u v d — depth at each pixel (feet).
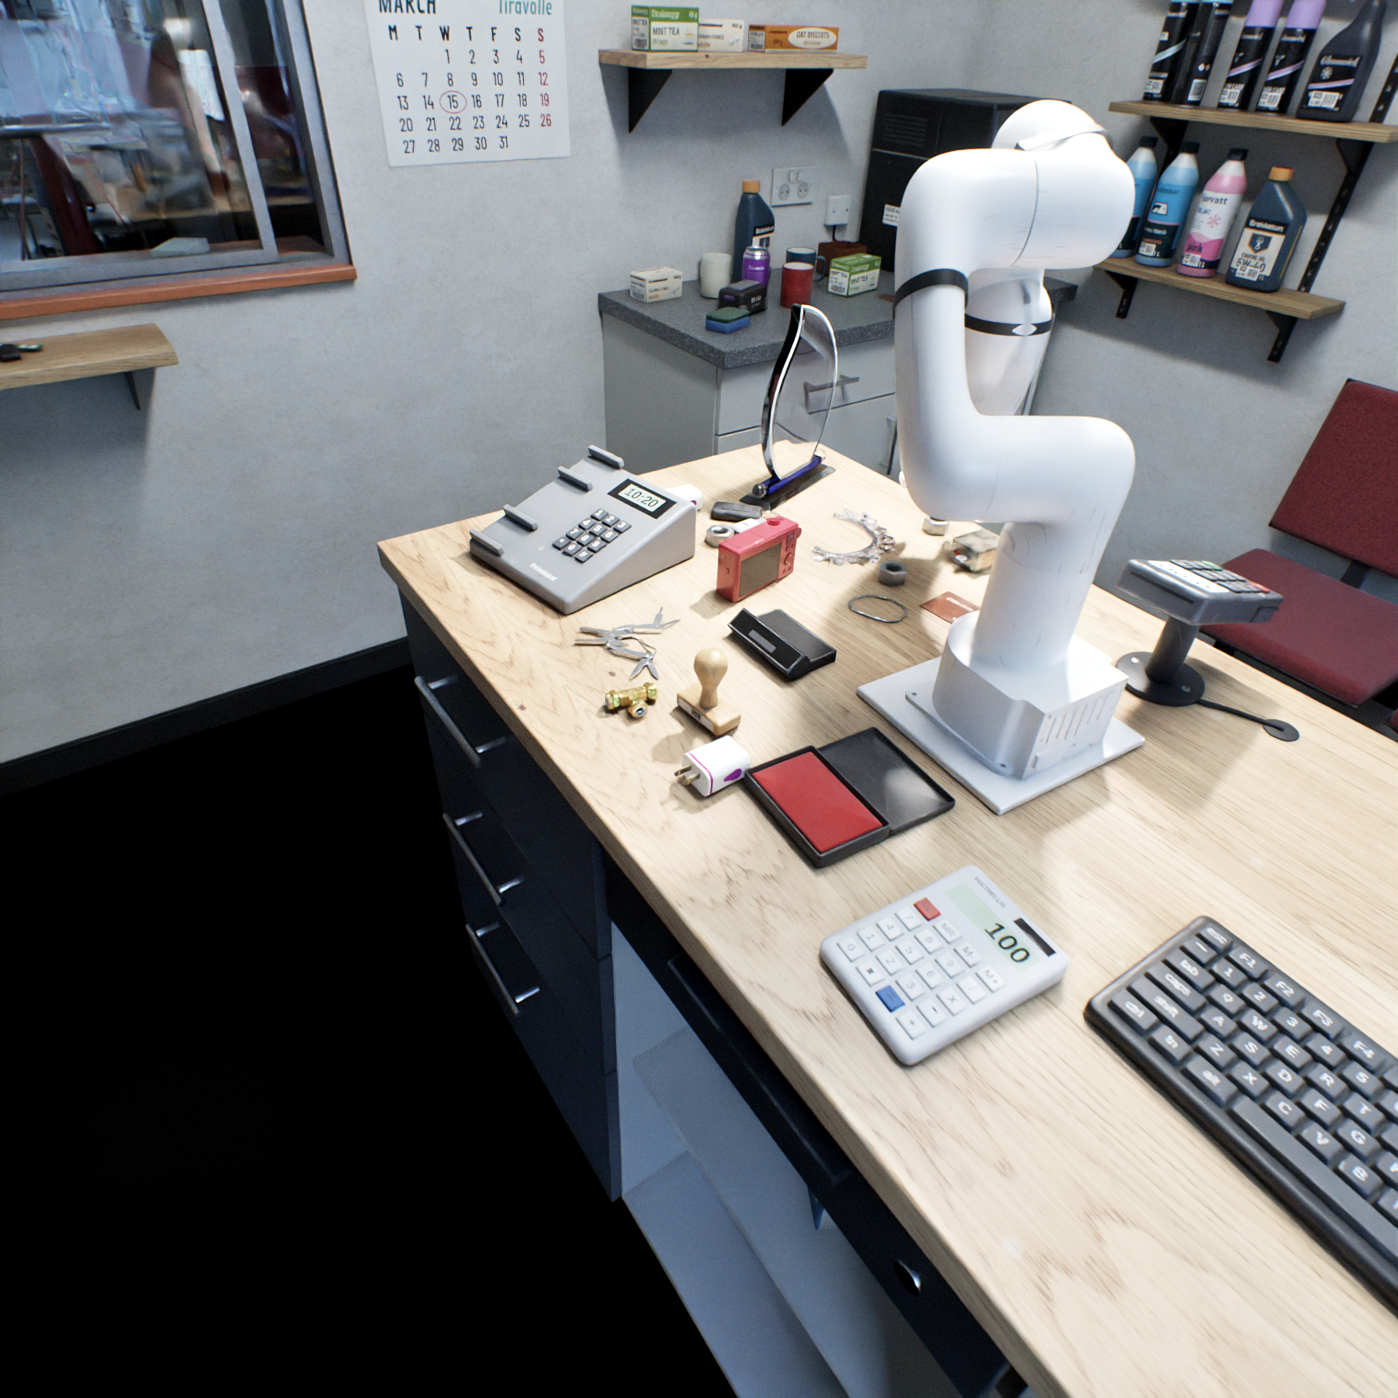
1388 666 5.915
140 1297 4.127
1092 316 8.078
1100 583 8.930
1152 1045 1.839
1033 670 2.460
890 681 2.835
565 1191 4.539
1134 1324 1.486
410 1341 4.020
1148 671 2.895
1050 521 2.218
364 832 6.431
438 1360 3.967
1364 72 5.680
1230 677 2.957
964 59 8.090
